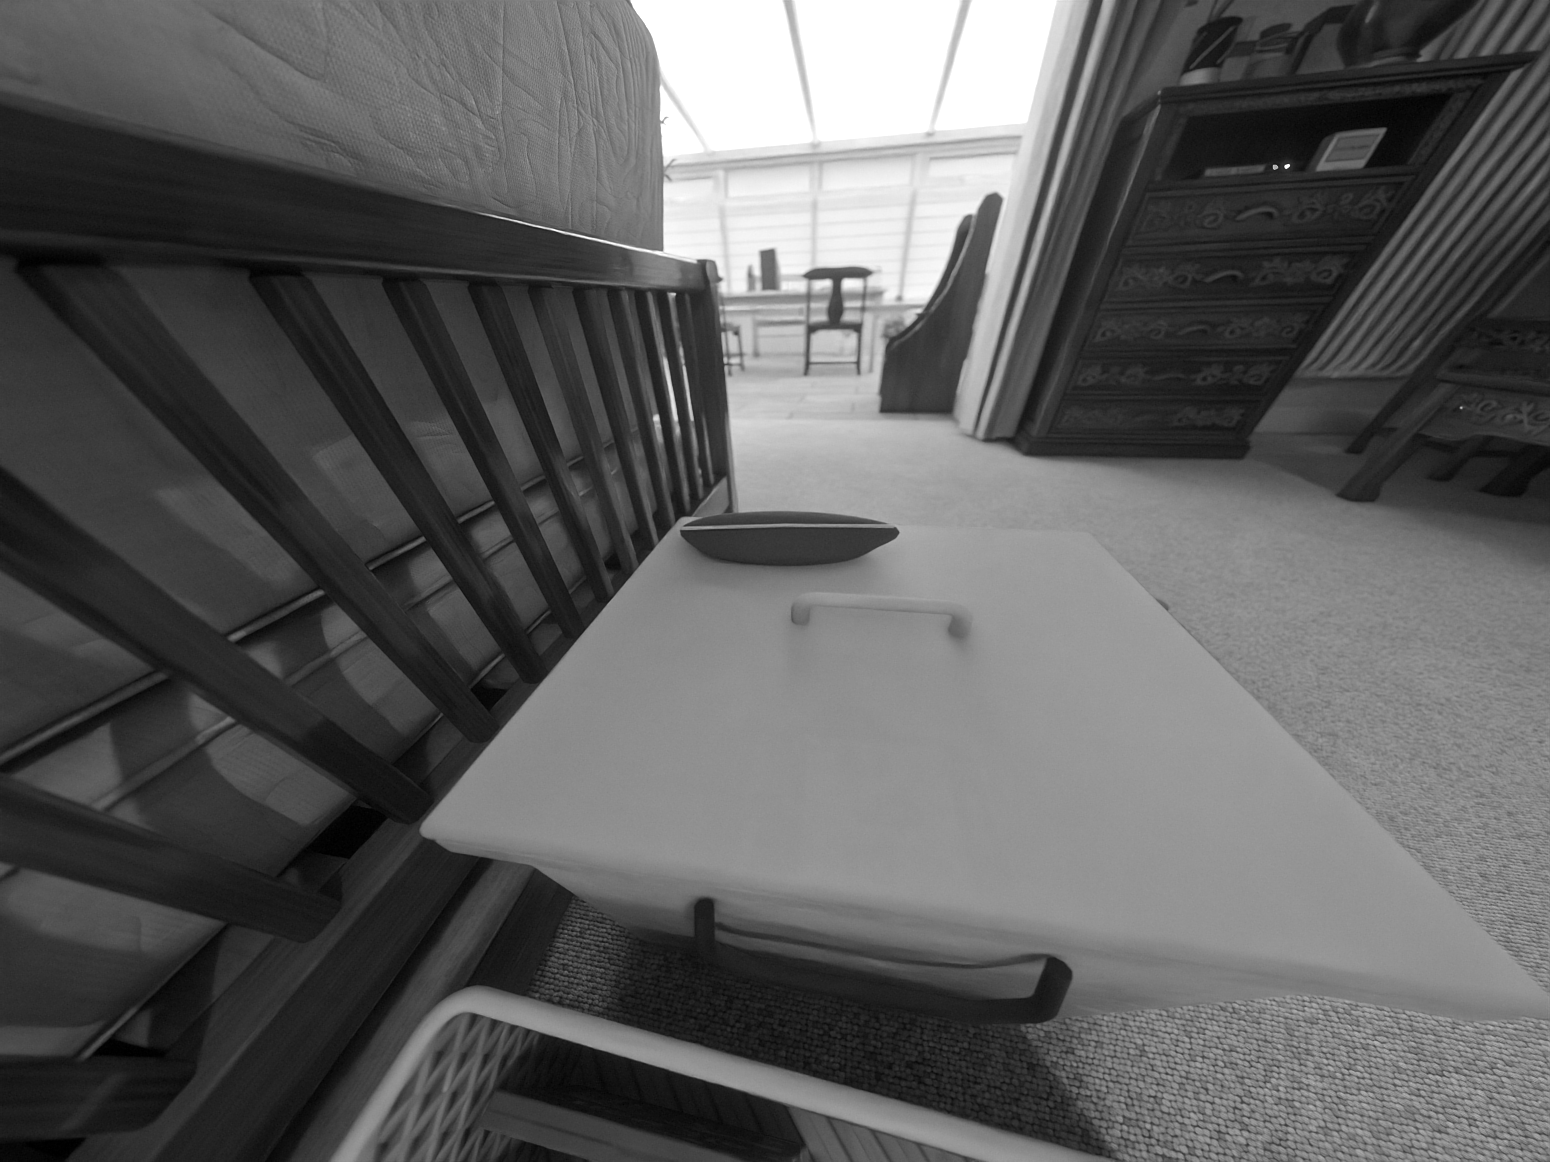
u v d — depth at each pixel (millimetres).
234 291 189
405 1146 198
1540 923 409
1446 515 1137
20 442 148
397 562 321
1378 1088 328
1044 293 1482
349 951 220
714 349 654
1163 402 1489
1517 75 1149
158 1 152
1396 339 1562
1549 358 1567
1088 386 1498
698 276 569
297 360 216
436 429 301
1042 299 1493
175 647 157
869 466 1609
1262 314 1302
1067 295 1500
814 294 3487
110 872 148
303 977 202
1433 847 467
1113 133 1222
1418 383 1417
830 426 2154
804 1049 353
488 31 265
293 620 264
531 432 330
